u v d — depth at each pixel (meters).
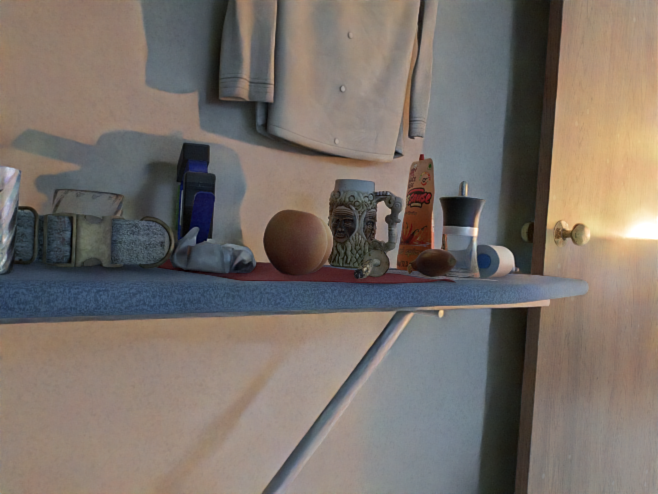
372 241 1.035
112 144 0.917
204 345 1.036
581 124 1.523
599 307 1.619
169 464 1.006
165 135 0.971
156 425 0.987
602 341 1.637
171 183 0.982
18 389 0.850
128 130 0.932
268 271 0.767
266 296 0.590
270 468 1.140
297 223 0.706
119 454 0.949
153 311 0.519
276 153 1.112
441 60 1.396
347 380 0.917
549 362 1.489
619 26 1.611
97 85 0.898
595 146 1.568
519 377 1.676
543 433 1.488
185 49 0.986
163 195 0.974
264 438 1.128
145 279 0.532
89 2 0.885
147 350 0.970
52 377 0.879
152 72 0.952
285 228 0.705
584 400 1.596
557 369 1.512
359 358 1.276
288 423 1.162
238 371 1.083
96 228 0.565
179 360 1.007
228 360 1.069
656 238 1.797
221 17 1.025
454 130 1.439
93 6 0.889
